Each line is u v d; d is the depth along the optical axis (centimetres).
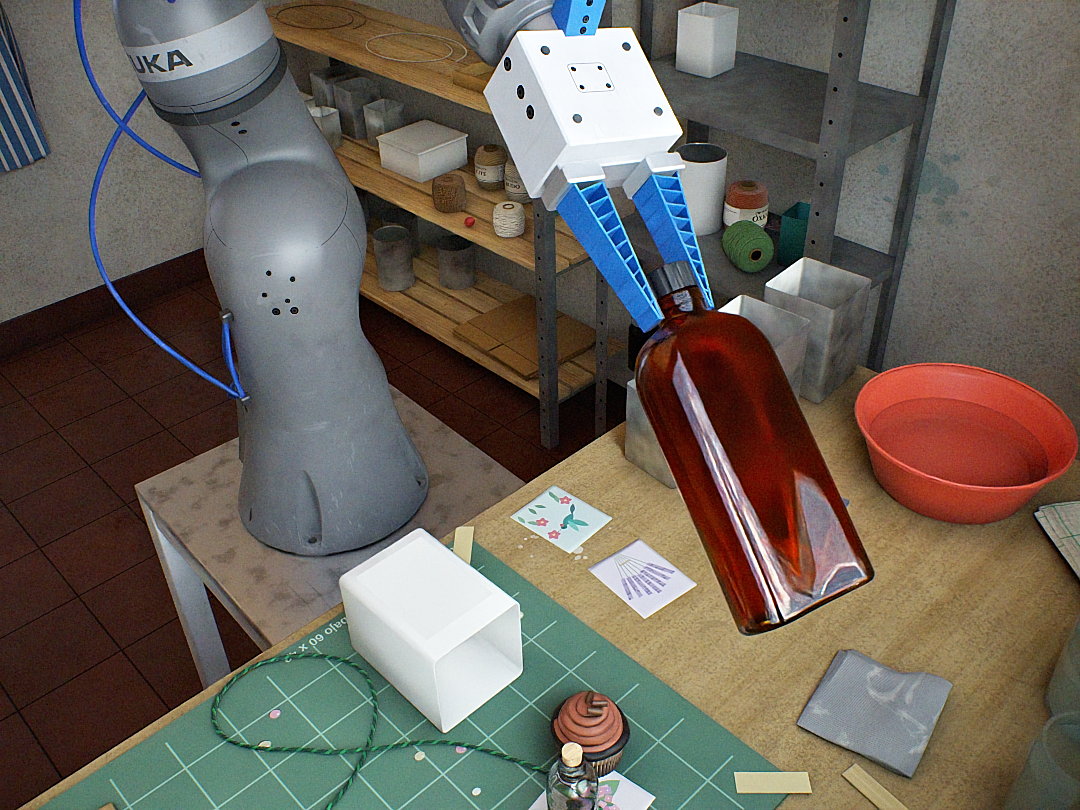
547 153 60.5
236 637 198.8
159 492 131.2
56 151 271.8
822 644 94.4
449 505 127.7
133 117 282.6
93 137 277.1
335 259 102.7
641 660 93.5
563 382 243.2
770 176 203.9
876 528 106.9
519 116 62.2
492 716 88.5
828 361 121.7
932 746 85.3
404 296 277.9
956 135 172.1
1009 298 177.7
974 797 81.4
